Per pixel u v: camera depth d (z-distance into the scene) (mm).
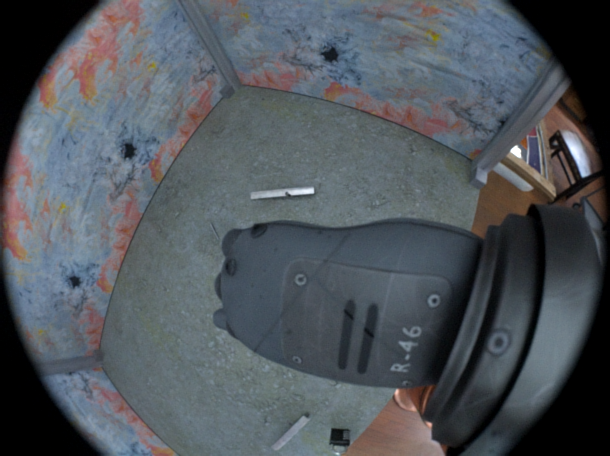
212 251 510
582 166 533
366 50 343
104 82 276
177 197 577
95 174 376
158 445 341
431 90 350
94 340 477
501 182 1093
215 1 307
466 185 439
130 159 465
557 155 910
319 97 571
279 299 54
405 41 275
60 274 330
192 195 567
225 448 359
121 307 524
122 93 340
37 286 248
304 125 559
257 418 381
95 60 218
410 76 349
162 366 451
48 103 165
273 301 55
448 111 371
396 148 496
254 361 424
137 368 460
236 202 532
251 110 614
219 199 545
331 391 379
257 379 411
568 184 913
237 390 409
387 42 299
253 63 529
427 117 428
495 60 188
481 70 228
